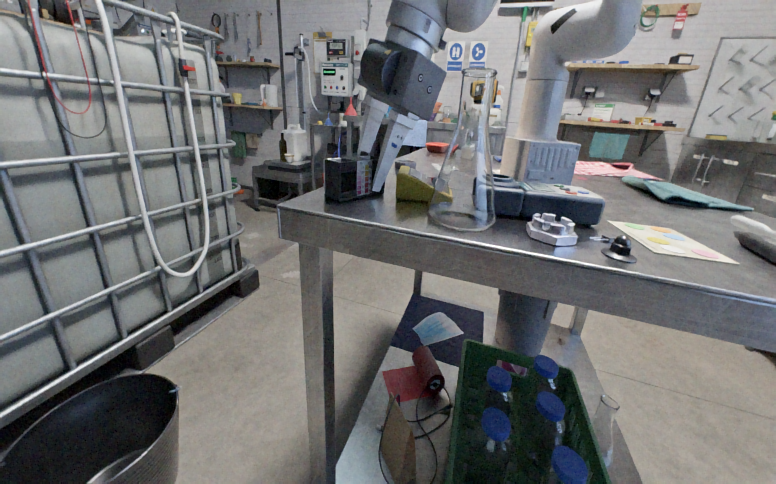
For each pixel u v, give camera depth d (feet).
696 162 6.687
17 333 2.622
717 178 6.027
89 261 3.142
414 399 2.661
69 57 2.779
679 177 7.187
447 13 1.100
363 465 2.134
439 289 6.107
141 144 3.461
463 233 1.016
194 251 4.205
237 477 2.788
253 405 3.468
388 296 5.745
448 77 8.623
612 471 2.211
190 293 4.359
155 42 3.416
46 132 2.703
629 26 1.499
